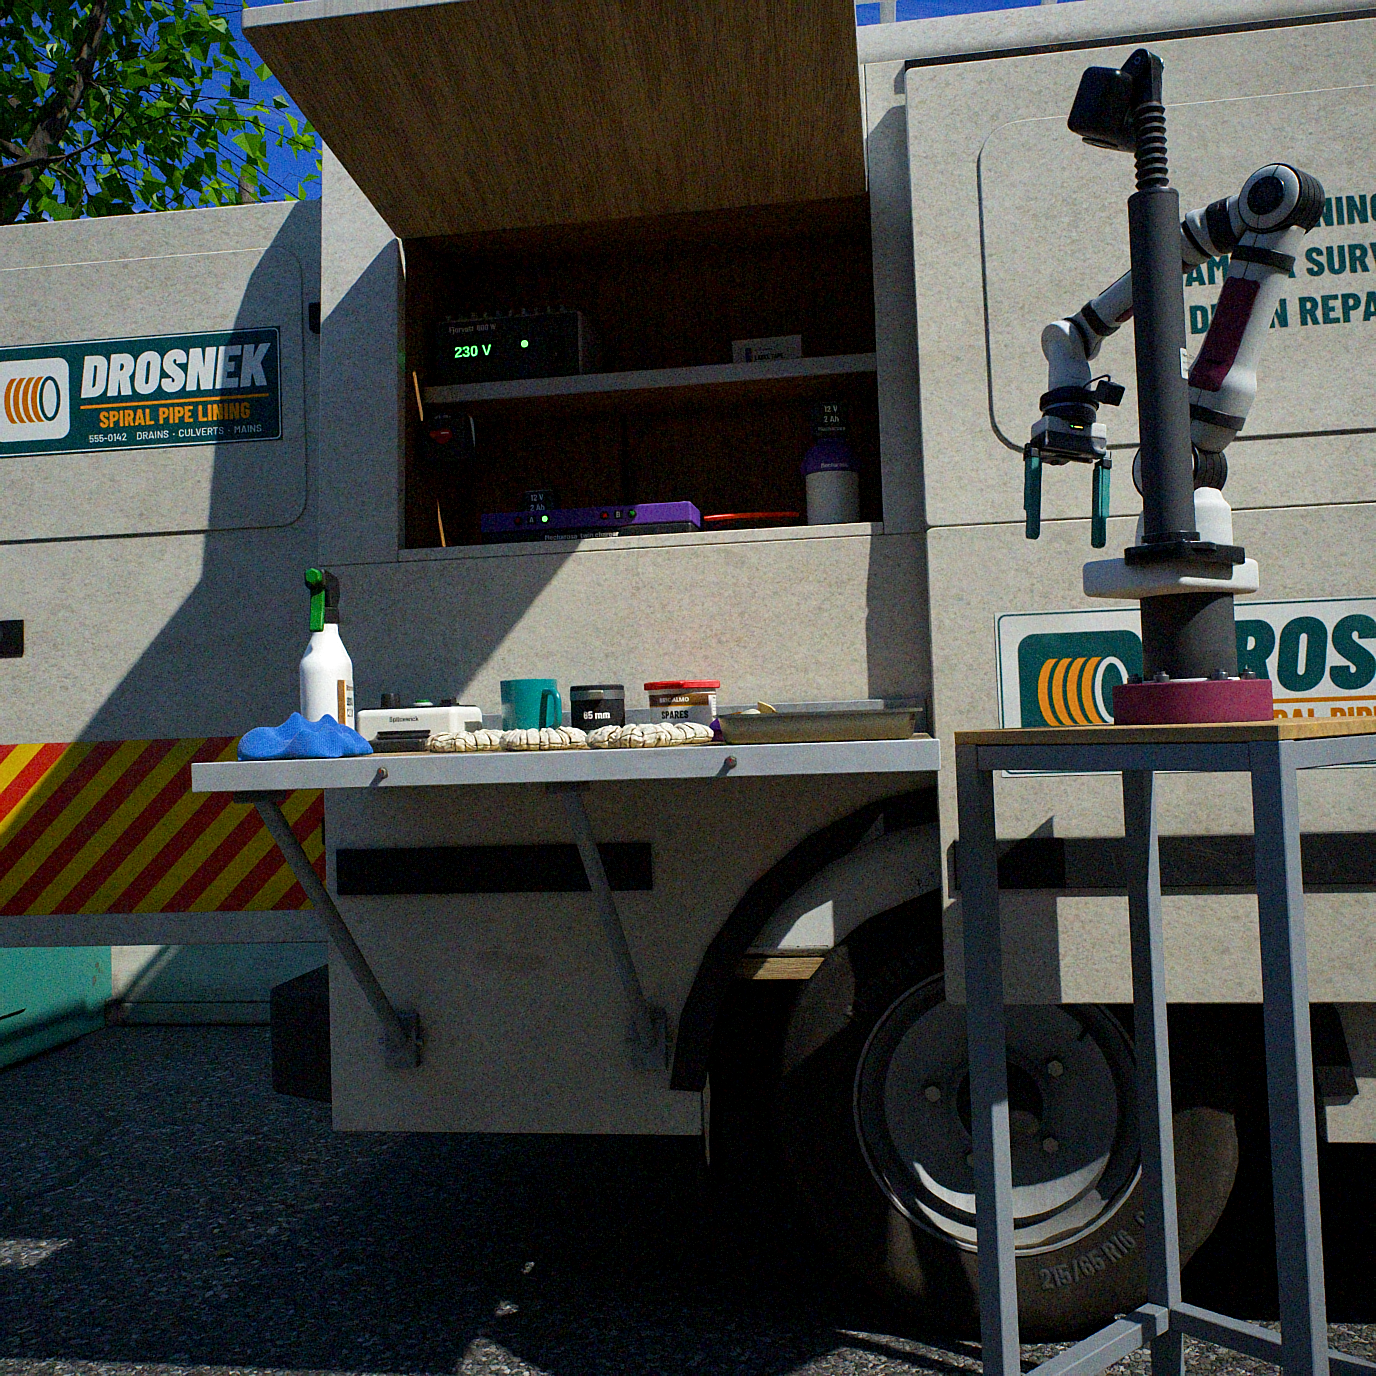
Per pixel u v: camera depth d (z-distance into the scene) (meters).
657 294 2.434
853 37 1.673
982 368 1.937
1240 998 1.836
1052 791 1.884
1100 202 1.933
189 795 2.356
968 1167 2.015
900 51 2.066
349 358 2.154
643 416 2.430
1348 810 1.823
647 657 2.034
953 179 1.976
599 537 2.144
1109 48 1.961
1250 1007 2.193
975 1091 1.544
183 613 2.370
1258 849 1.297
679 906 2.013
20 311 2.425
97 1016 4.221
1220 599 1.510
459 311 2.492
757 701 2.005
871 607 1.984
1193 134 1.923
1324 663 1.833
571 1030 2.032
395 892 2.076
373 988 1.941
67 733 2.389
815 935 2.017
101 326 2.405
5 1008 3.741
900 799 1.960
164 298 2.392
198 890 2.348
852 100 1.802
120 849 2.368
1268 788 1.290
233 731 2.351
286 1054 2.174
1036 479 1.622
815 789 1.987
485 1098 2.049
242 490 2.361
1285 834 1.279
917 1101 2.031
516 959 2.049
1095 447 1.635
